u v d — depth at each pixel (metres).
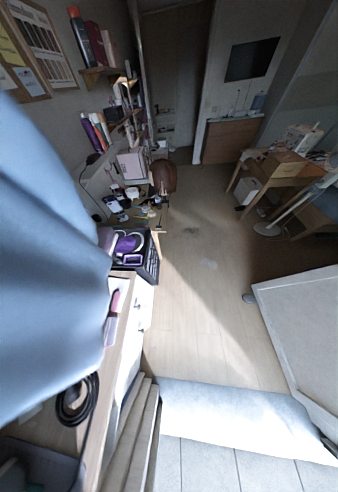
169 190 0.924
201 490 0.677
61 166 0.206
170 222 1.964
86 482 0.306
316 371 0.700
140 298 0.759
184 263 1.509
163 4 1.484
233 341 1.033
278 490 0.657
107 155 0.784
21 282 0.171
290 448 0.721
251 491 0.662
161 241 1.752
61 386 0.194
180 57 2.540
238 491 0.666
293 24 1.552
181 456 0.744
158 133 3.688
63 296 0.229
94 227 0.336
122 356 0.597
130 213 1.066
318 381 0.690
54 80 0.578
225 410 0.825
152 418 0.655
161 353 1.034
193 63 2.624
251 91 2.050
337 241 1.477
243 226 1.763
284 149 1.358
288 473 0.681
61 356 0.213
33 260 0.212
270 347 0.988
